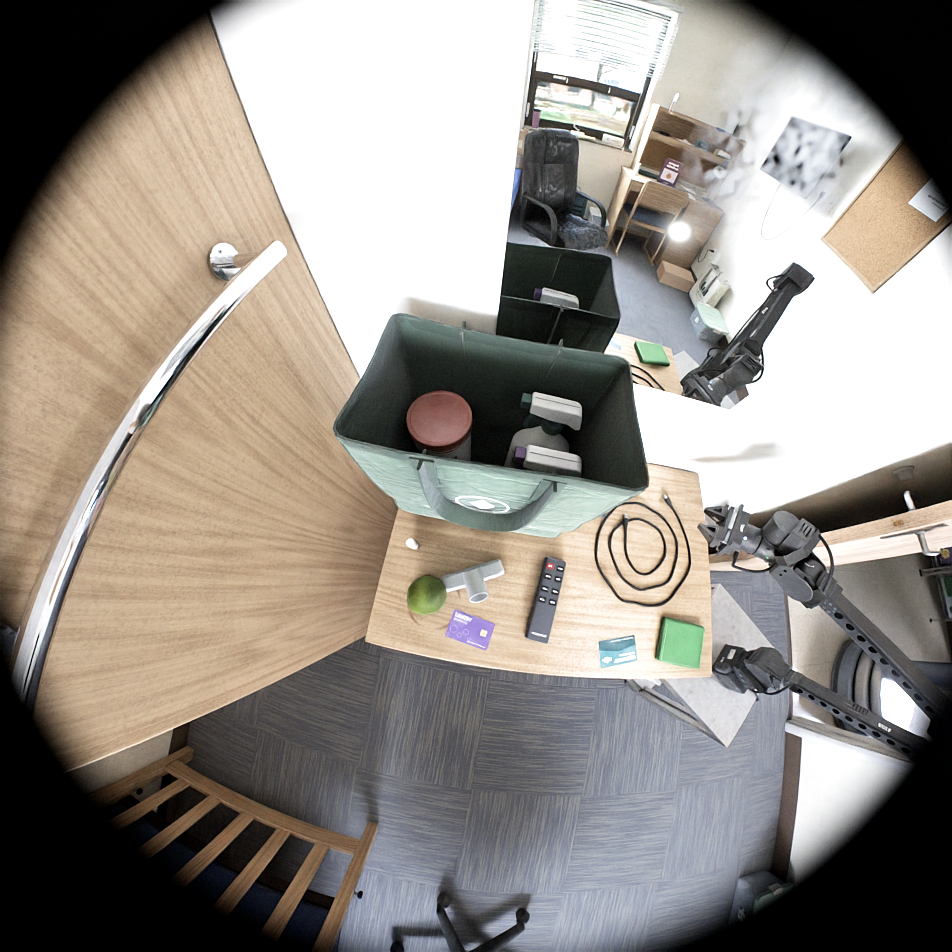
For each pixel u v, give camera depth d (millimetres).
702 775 847
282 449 354
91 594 124
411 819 760
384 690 986
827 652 1072
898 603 1182
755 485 669
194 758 726
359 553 682
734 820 729
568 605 513
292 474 384
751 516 900
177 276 162
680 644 469
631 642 485
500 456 624
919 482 441
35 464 89
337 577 572
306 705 920
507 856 708
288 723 875
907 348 210
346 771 822
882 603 1188
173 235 146
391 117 170
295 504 401
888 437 356
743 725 939
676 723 963
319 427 436
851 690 864
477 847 722
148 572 174
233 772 738
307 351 366
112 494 143
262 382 294
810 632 1129
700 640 473
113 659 133
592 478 391
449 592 511
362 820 736
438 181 221
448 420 413
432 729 935
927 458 359
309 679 968
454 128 177
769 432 456
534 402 363
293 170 208
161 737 643
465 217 252
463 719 962
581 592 525
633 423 288
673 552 568
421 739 914
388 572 517
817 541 351
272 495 345
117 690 131
